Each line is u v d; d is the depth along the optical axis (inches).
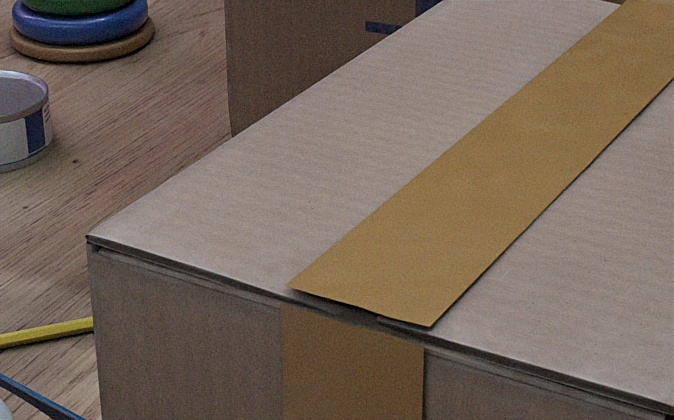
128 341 19.03
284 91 36.52
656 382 15.63
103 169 38.55
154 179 38.01
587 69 23.40
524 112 21.89
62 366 30.25
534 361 16.05
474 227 18.65
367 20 34.79
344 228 18.81
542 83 22.89
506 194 19.47
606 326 16.62
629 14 25.68
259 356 17.96
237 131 37.59
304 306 17.40
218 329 18.13
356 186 19.82
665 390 15.50
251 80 36.75
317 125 21.59
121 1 45.30
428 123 21.62
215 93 43.10
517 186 19.68
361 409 17.38
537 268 17.80
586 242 18.36
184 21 48.54
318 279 17.48
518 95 22.46
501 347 16.31
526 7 26.21
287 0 35.42
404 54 24.13
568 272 17.70
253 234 18.66
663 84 22.84
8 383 26.66
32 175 38.23
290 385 17.81
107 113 41.81
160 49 46.28
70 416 26.12
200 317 18.20
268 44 36.13
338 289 17.27
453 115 21.88
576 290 17.32
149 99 42.71
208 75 44.34
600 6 26.37
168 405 19.15
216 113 41.79
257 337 17.85
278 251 18.32
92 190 37.45
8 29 47.90
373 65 23.71
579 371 15.85
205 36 47.30
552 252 18.14
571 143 20.90
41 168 38.61
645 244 18.32
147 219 18.97
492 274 17.71
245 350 18.04
